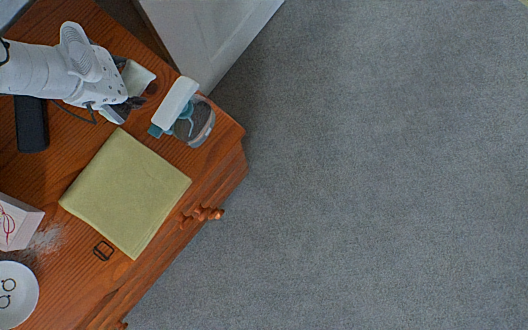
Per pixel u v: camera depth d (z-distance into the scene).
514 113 1.821
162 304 1.757
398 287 1.761
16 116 0.905
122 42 0.942
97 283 0.899
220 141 0.924
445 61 1.840
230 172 1.261
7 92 0.668
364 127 1.817
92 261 0.903
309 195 1.793
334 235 1.779
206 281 1.764
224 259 1.771
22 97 0.908
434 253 1.773
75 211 0.902
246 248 1.775
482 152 1.808
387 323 1.750
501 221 1.784
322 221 1.784
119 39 0.943
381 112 1.822
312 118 1.821
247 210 1.788
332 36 1.851
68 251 0.905
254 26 1.732
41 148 0.901
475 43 1.846
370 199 1.791
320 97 1.828
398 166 1.803
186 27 1.216
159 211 0.903
